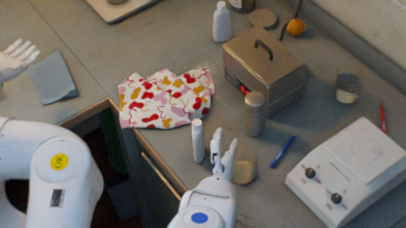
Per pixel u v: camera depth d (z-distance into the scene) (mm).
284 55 1556
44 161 923
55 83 1705
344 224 1373
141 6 1884
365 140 1419
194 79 1672
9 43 1834
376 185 1362
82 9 1915
